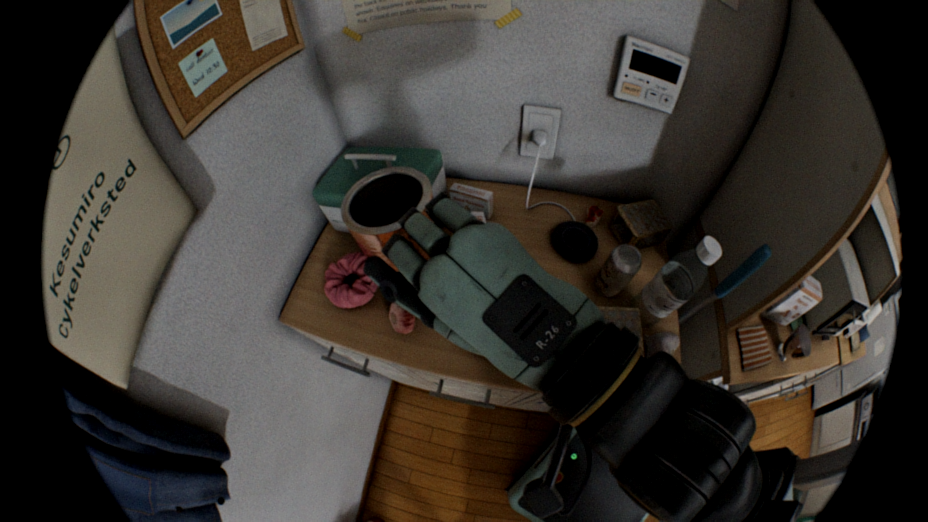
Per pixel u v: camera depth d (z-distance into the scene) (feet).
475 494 2.878
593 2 0.803
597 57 1.067
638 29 0.839
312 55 1.245
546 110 1.423
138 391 0.392
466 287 0.471
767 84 0.630
